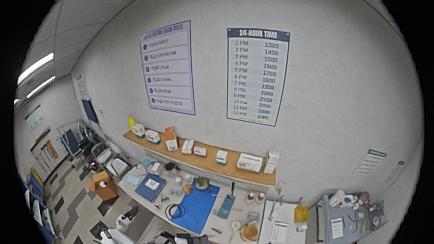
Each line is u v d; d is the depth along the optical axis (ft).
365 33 0.601
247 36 1.688
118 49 2.600
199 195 3.643
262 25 1.499
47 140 3.867
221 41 1.873
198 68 2.298
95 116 6.330
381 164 1.424
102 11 1.236
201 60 2.187
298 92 1.888
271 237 2.462
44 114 3.335
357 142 1.724
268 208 3.319
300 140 2.348
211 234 2.584
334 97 1.618
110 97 4.069
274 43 1.604
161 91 2.916
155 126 3.781
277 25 1.412
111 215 4.320
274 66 1.817
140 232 4.076
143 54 2.471
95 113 6.033
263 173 2.500
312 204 3.381
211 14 1.617
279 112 2.224
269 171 2.444
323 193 2.907
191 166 4.267
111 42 2.516
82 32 1.513
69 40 1.259
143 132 3.482
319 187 2.833
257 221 2.855
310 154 2.418
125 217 2.383
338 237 1.383
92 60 3.341
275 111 2.240
